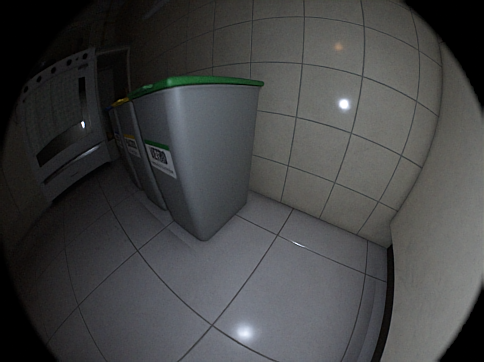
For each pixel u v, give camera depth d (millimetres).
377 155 289
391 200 312
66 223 376
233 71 372
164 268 339
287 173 479
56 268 206
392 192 301
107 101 859
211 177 319
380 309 229
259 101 394
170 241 407
